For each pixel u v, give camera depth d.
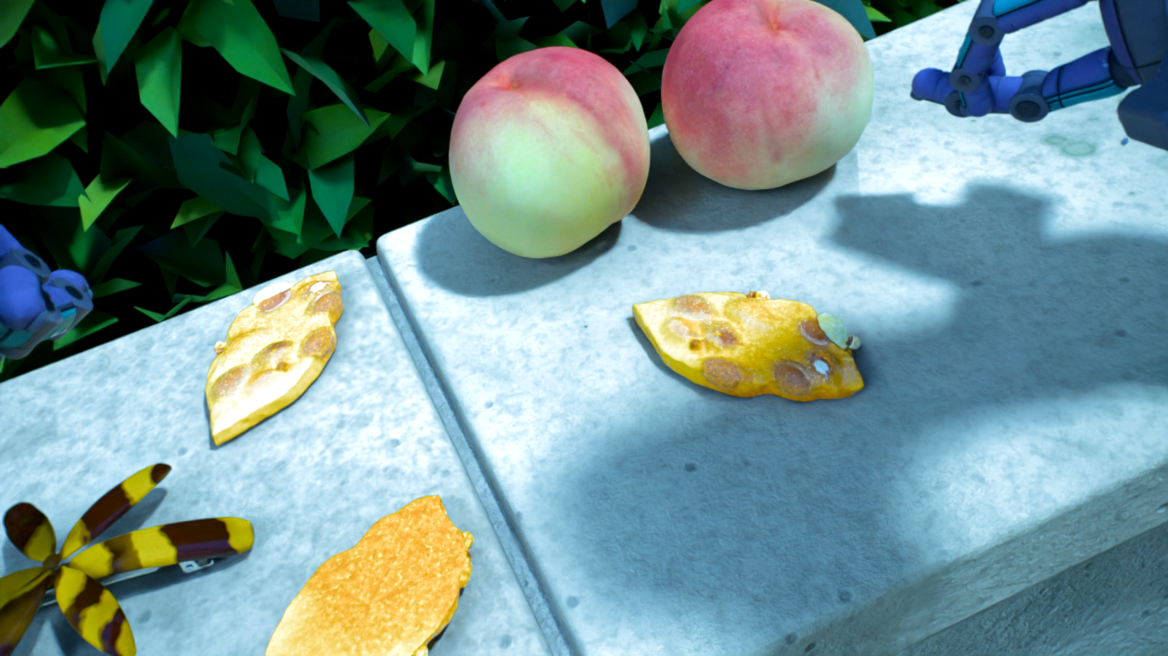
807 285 0.422
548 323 0.430
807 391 0.375
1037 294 0.399
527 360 0.417
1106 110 0.468
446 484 0.381
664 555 0.344
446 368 0.422
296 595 0.343
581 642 0.328
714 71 0.419
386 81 0.695
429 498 0.361
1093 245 0.412
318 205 0.662
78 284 0.302
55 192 0.632
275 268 0.874
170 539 0.362
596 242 0.462
